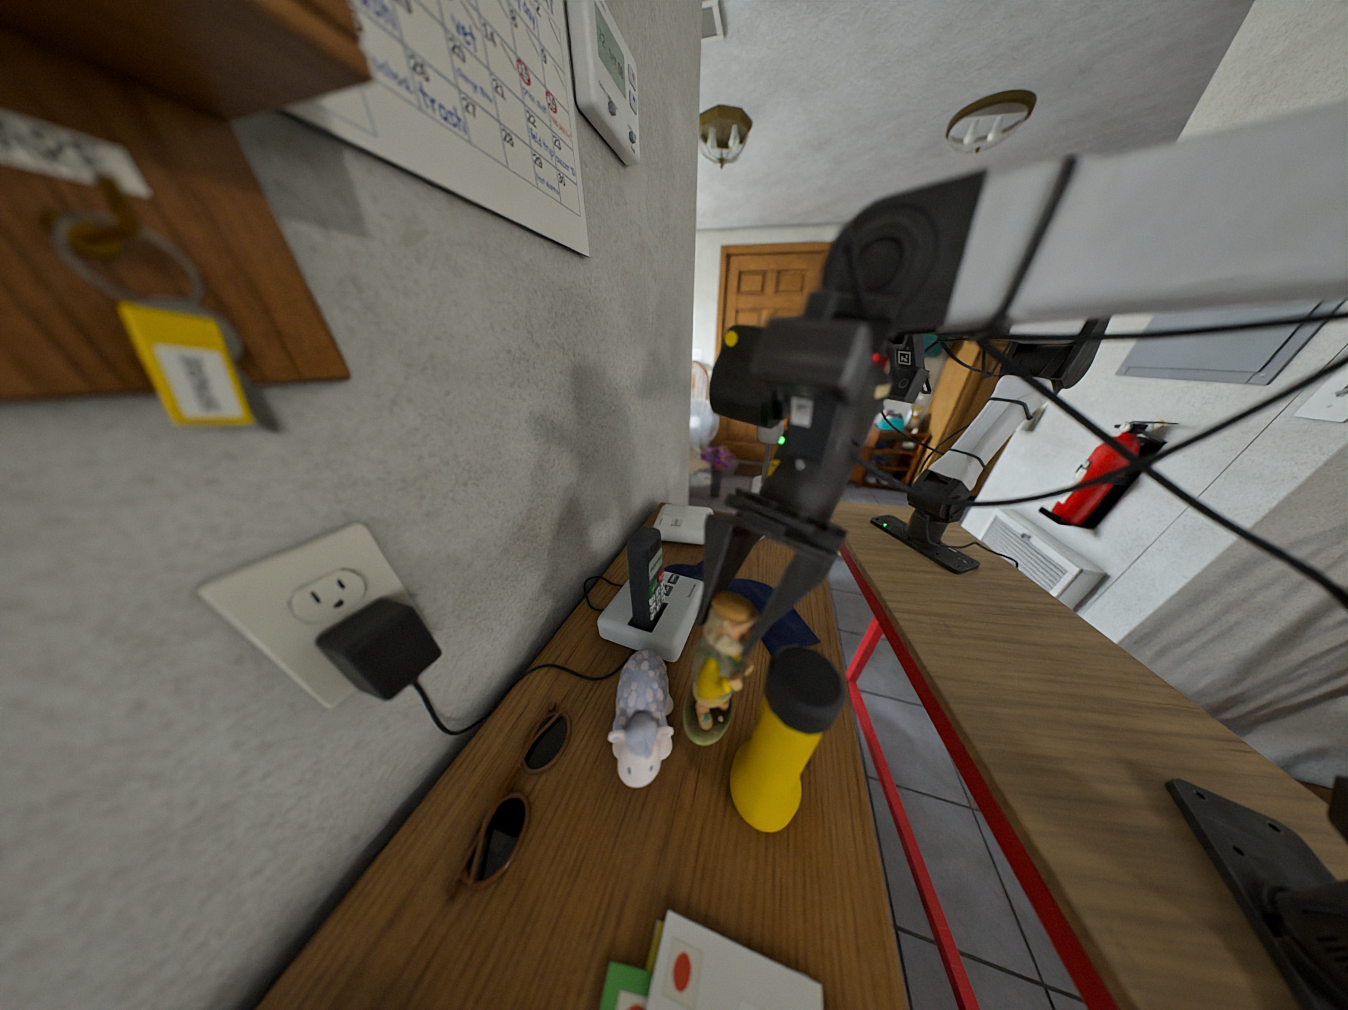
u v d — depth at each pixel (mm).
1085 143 1441
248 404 129
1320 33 640
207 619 146
